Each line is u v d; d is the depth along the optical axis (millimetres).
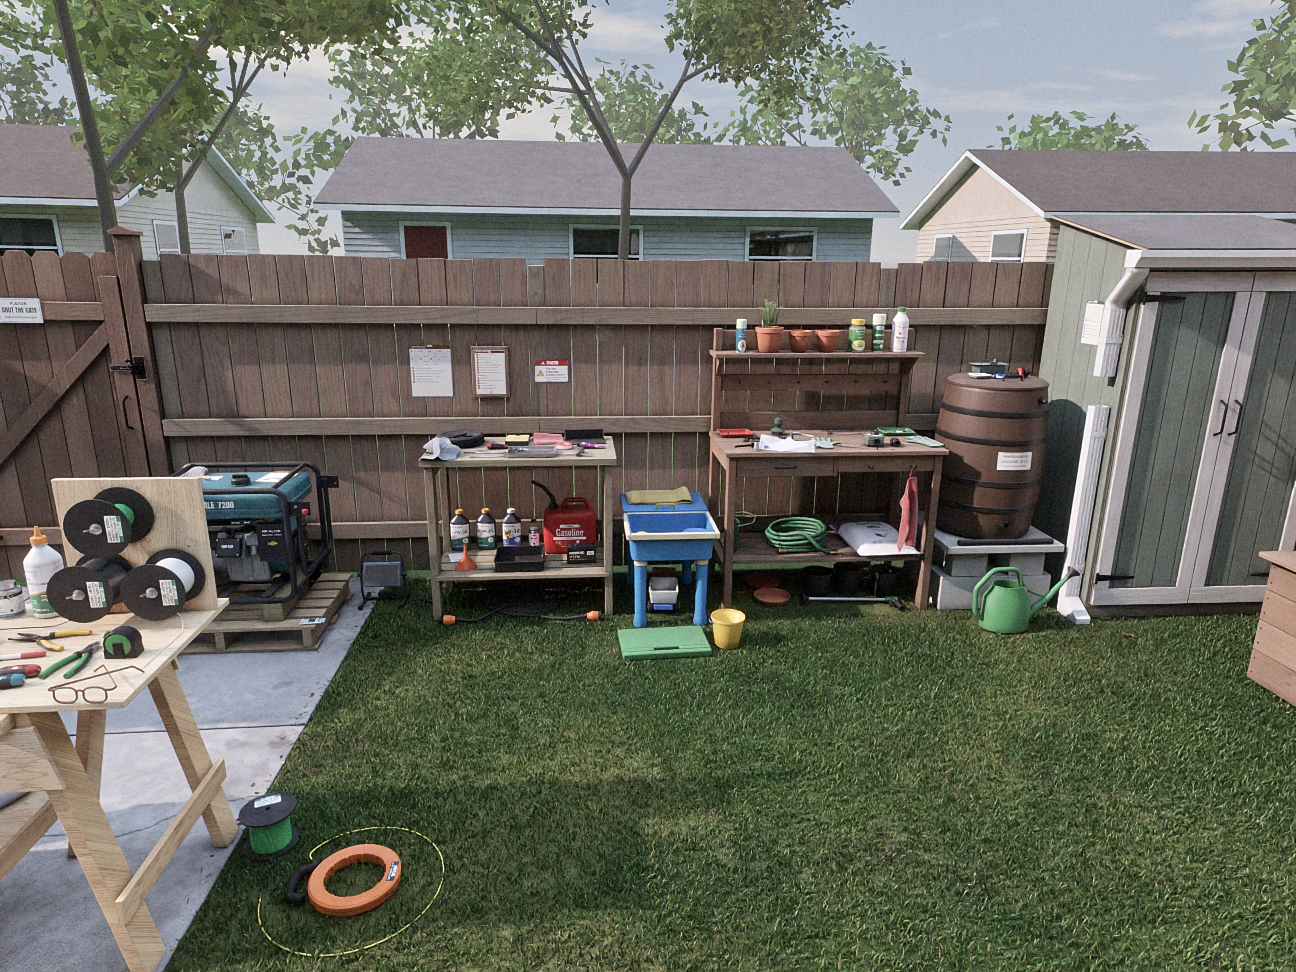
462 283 4361
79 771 2054
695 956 2195
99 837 2075
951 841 2662
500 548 4410
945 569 4411
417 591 4570
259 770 2992
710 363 4586
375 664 3762
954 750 3128
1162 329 3920
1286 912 2400
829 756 3101
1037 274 4608
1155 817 2796
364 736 3182
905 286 4563
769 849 2601
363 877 2487
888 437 4434
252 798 2840
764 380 4532
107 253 4180
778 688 3565
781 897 2421
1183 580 4280
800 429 4625
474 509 4699
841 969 2184
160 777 2953
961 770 3012
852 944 2262
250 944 2251
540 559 4389
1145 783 2974
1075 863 2544
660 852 2596
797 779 2963
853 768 3027
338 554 4703
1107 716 3401
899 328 4408
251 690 3533
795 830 2701
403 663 3753
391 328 4393
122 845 2620
